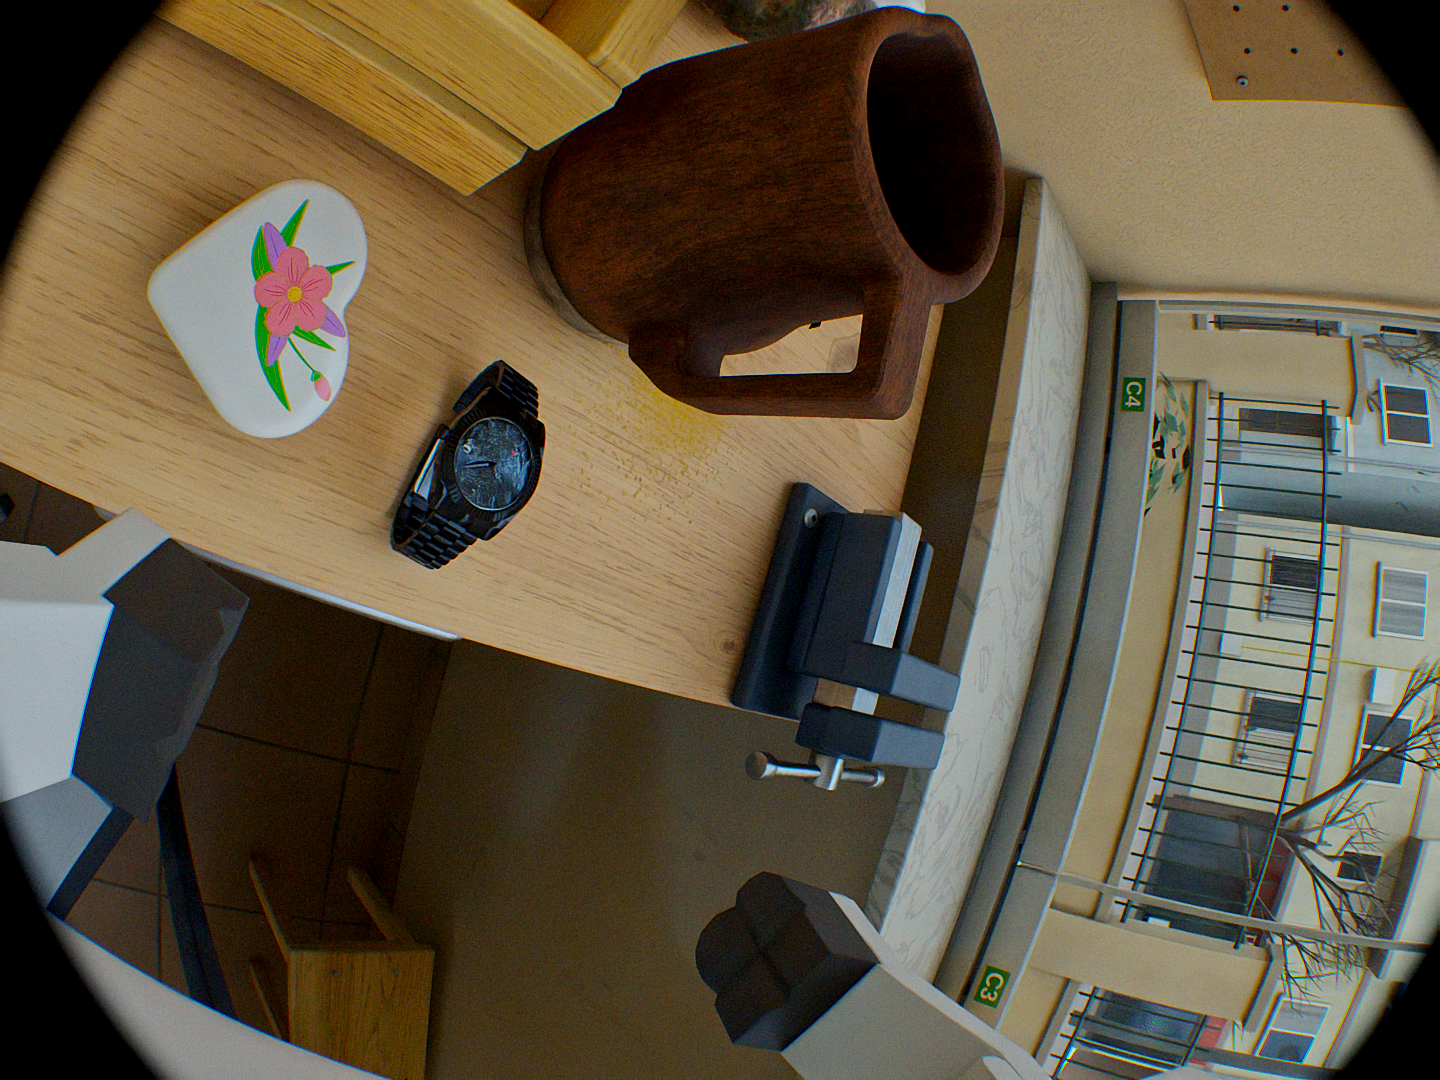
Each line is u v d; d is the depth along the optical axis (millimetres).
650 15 175
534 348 297
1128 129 465
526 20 153
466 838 948
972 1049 62
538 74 170
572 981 732
